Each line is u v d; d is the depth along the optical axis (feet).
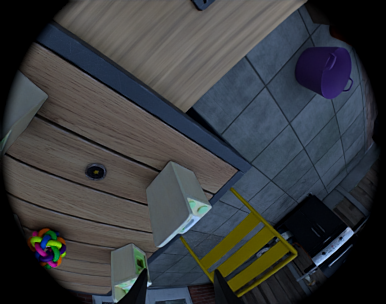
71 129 0.772
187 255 7.243
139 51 0.885
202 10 0.866
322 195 9.086
